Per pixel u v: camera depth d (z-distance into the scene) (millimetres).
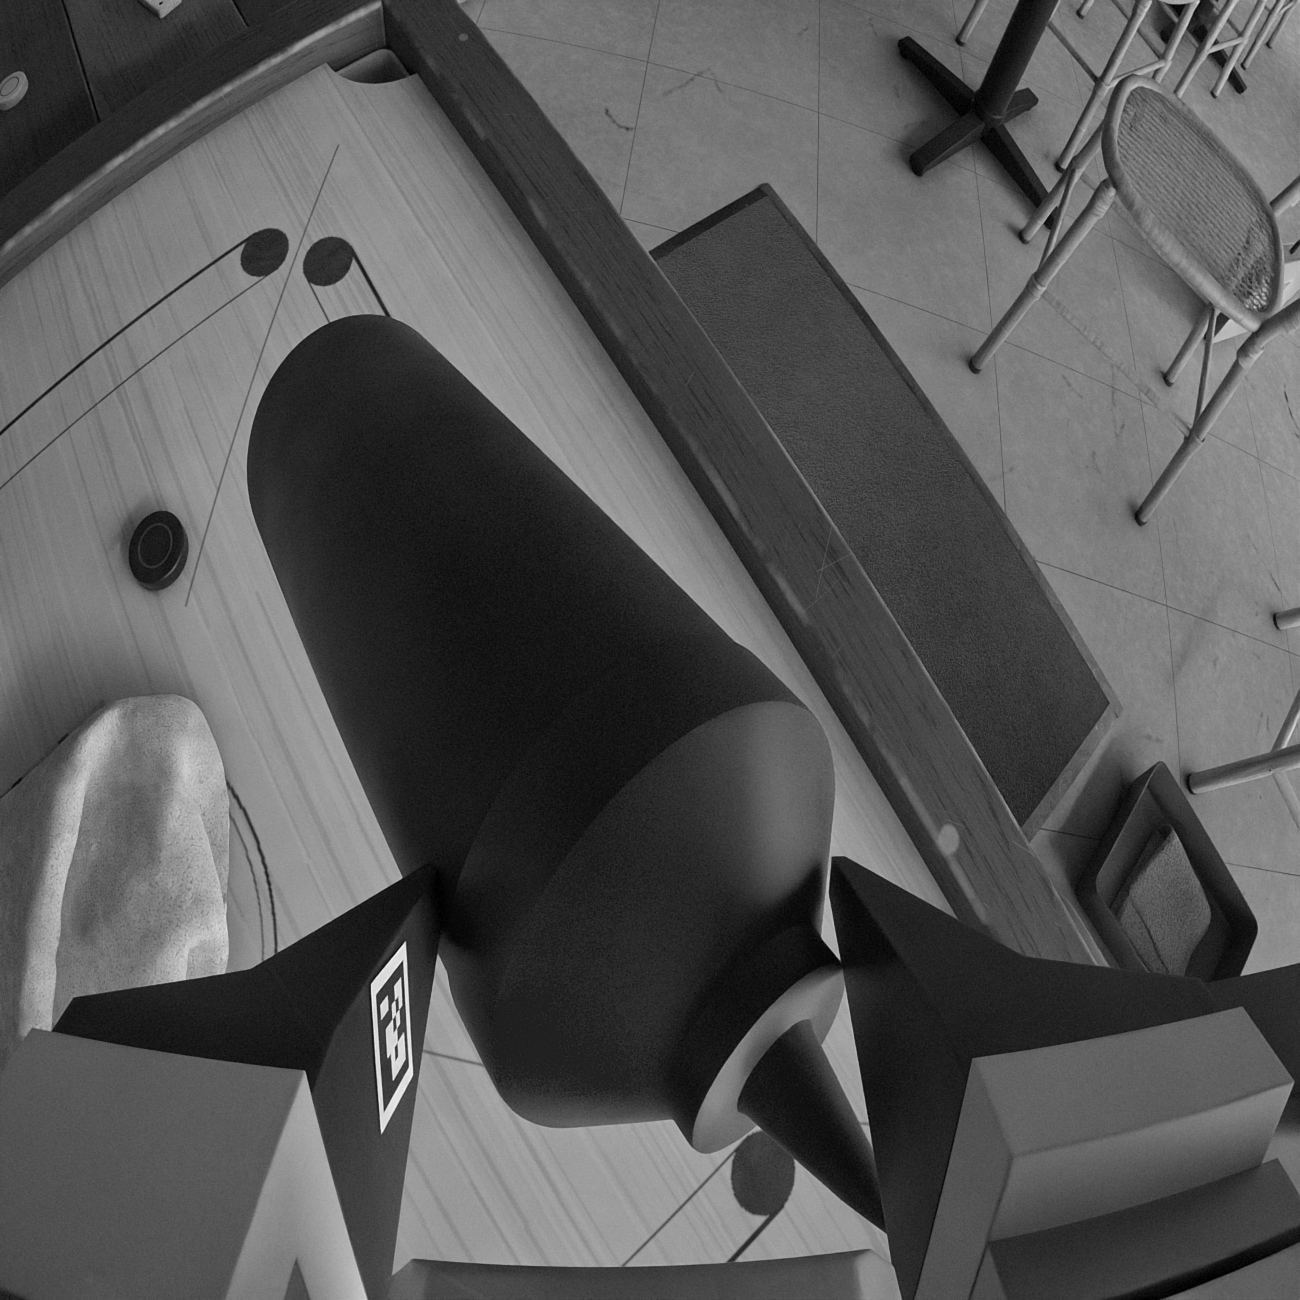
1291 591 1524
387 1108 98
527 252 424
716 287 1443
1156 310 1675
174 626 340
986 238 1619
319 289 399
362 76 471
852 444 1395
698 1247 307
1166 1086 70
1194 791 1322
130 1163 61
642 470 398
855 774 373
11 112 466
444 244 418
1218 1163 70
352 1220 83
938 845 351
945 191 1638
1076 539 1435
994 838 354
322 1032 82
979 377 1499
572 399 403
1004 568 1381
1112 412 1547
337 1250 78
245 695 338
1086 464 1492
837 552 380
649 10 1656
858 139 1636
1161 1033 76
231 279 393
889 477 1390
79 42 493
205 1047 78
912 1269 89
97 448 356
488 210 429
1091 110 1605
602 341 412
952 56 1802
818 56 1700
